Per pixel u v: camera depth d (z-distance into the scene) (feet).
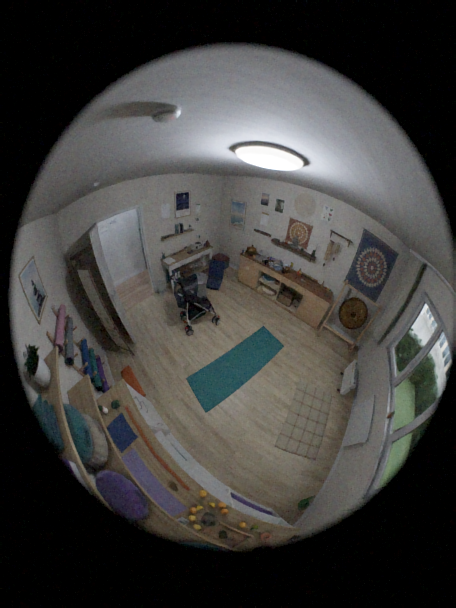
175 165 4.439
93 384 2.885
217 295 11.511
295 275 9.833
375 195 1.672
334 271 8.300
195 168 5.958
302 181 5.305
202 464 3.540
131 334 6.911
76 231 3.806
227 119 1.070
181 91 0.370
